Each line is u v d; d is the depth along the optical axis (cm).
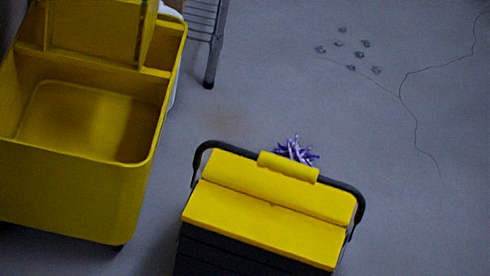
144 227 216.2
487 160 249.8
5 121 207.0
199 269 201.2
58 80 231.8
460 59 277.9
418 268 220.6
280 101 252.5
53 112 224.7
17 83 211.7
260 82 256.4
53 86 230.7
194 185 200.1
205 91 250.5
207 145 194.4
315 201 200.7
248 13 276.3
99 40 199.8
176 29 215.2
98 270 205.9
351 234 196.1
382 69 268.6
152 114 229.5
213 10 274.6
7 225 210.1
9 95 206.6
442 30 286.3
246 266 196.6
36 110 224.2
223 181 200.5
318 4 284.8
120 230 197.7
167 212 220.3
